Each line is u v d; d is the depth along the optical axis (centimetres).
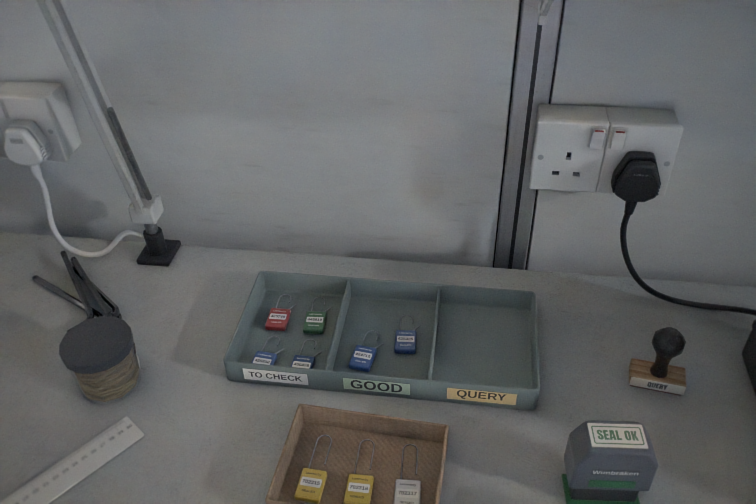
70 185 95.5
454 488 66.4
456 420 72.4
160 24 78.9
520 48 74.2
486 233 90.5
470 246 92.2
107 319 75.9
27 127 82.8
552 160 77.0
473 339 80.6
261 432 71.9
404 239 93.1
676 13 70.1
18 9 80.2
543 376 76.6
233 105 84.0
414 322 83.0
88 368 70.9
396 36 75.8
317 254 96.9
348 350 79.9
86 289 89.5
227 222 95.6
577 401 73.8
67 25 69.8
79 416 74.1
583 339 80.6
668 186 82.4
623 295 86.0
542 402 73.9
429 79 78.4
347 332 82.0
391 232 92.6
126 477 68.3
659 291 86.4
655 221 85.7
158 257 92.8
